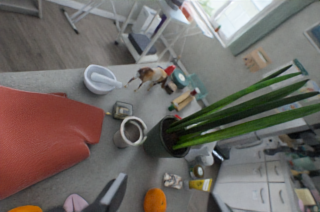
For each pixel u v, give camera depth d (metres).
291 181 1.326
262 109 0.212
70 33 1.560
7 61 1.054
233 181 1.694
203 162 0.531
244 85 2.430
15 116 0.260
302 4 1.726
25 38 1.220
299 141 2.180
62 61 1.334
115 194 0.088
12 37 1.158
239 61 2.364
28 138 0.252
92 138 0.332
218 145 2.011
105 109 0.409
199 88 2.999
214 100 2.868
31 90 0.312
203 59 2.744
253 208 1.268
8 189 0.204
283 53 2.003
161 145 0.340
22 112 0.270
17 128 0.251
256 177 1.555
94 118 0.363
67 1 1.697
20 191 0.235
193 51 2.822
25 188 0.240
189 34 2.763
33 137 0.257
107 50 1.823
